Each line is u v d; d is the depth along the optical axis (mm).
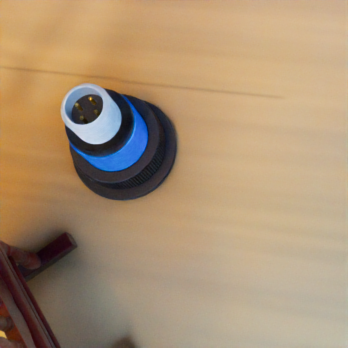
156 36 232
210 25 230
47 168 229
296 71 222
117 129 196
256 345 207
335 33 223
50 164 229
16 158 231
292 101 220
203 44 229
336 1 225
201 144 222
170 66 229
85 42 236
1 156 232
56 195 226
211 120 223
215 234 215
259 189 216
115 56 233
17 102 236
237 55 226
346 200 211
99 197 224
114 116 192
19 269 217
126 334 213
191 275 214
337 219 210
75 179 227
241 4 230
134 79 230
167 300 214
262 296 209
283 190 215
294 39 224
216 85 225
